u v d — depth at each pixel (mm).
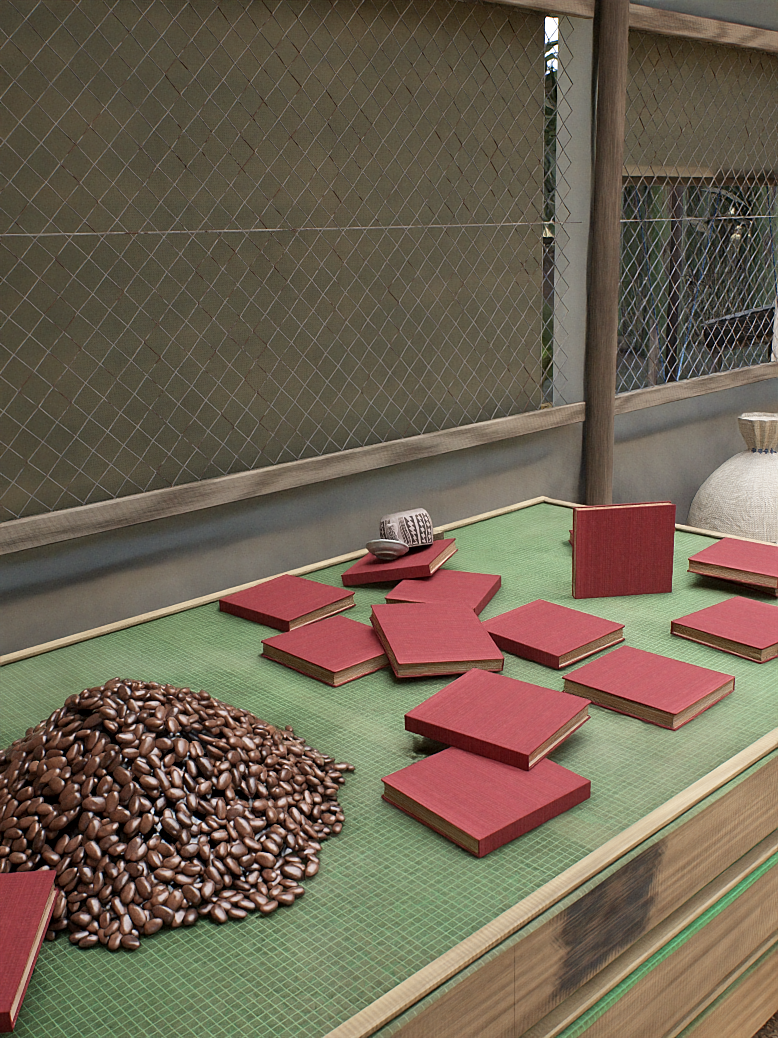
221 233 2262
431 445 2782
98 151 2077
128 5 2068
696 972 1427
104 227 2112
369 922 1157
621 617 2035
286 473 2462
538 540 2561
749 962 1567
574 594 2153
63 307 2083
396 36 2533
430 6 2591
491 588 2146
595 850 1255
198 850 1216
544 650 1816
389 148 2580
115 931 1137
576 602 2124
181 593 2366
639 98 3234
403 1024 1016
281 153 2327
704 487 3071
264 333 2422
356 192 2494
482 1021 1108
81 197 2069
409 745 1548
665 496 3709
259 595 2141
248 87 2280
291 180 2398
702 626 1904
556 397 3175
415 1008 1026
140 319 2201
